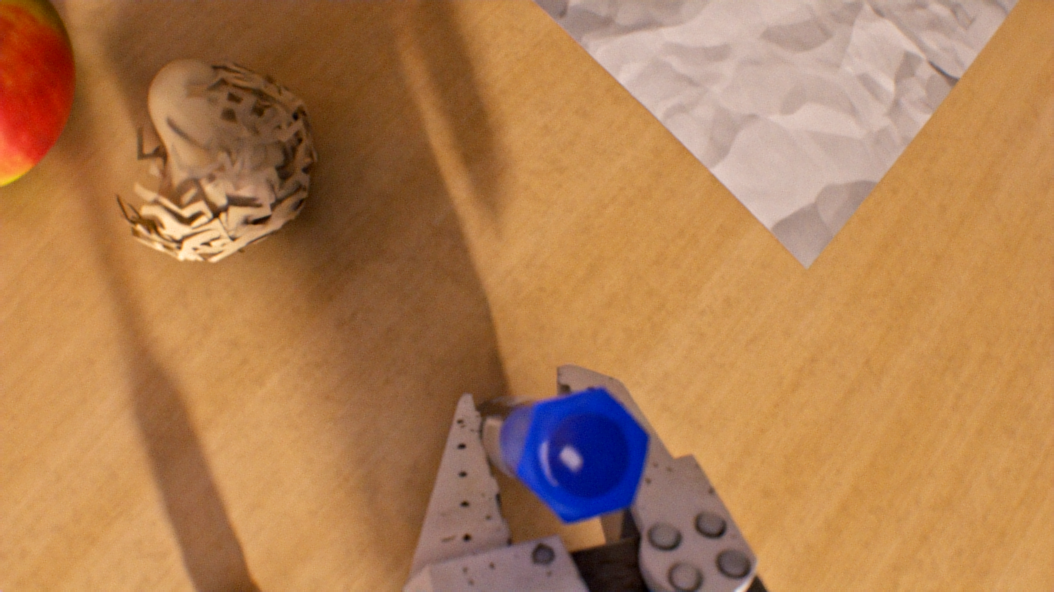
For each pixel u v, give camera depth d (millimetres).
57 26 197
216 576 207
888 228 257
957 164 267
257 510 212
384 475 219
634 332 237
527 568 132
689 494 142
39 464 204
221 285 221
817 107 261
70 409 209
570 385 193
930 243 259
